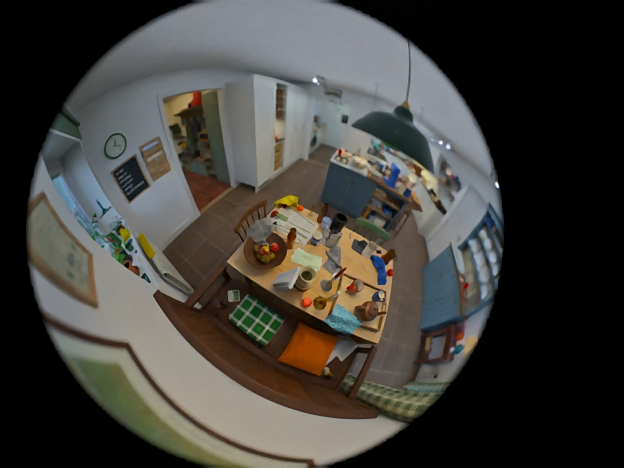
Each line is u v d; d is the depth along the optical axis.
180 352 0.312
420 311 1.014
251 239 1.001
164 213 1.686
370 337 0.574
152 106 0.747
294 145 3.030
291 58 0.738
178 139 3.352
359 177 1.694
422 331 0.779
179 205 1.876
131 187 1.071
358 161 1.556
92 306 0.107
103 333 0.091
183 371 0.222
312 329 0.843
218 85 1.190
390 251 0.886
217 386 0.245
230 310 1.019
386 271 0.866
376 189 1.768
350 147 2.756
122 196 1.005
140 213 1.326
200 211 2.413
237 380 0.335
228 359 0.461
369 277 0.855
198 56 0.466
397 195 1.414
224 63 0.823
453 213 0.897
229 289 1.135
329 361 0.707
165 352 0.247
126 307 0.259
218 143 2.185
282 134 2.463
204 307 1.031
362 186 1.758
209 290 1.542
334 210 2.406
